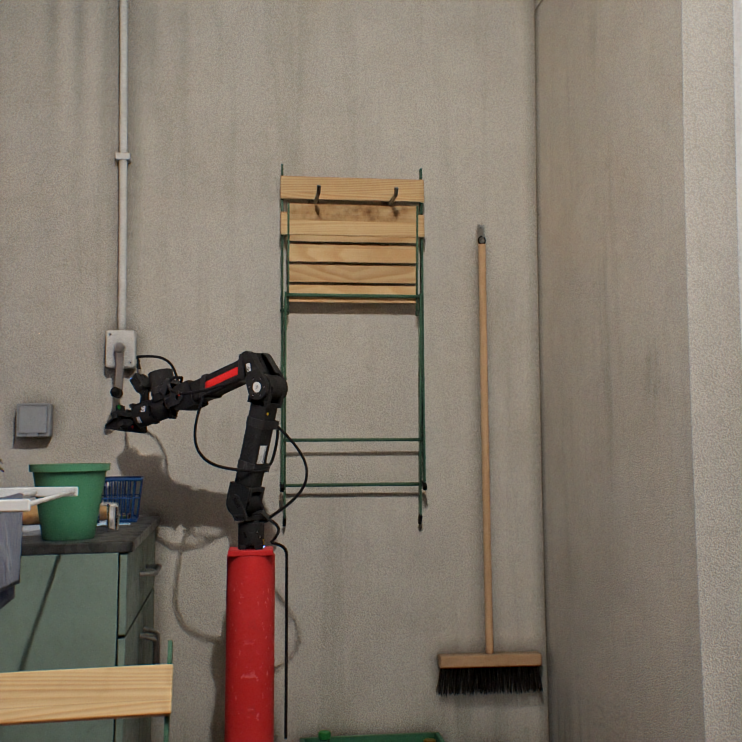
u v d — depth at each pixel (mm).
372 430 3038
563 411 2900
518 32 3197
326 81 3105
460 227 3123
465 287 3110
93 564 2150
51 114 2990
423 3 3164
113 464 2934
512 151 3164
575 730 2808
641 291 2354
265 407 2396
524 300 3131
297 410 3014
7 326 2926
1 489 2038
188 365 2983
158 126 3028
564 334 2894
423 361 2999
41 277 2949
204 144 3041
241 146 3055
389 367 3060
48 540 2209
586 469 2712
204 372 2987
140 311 2978
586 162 2727
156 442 2954
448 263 3109
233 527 2963
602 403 2596
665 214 2229
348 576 2995
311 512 2995
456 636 3022
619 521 2483
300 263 3050
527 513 3079
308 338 3035
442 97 3148
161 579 2926
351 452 3025
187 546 2942
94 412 2938
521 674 2995
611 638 2539
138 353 2967
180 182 3023
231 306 3013
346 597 2989
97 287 2967
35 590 2132
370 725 2970
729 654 2069
